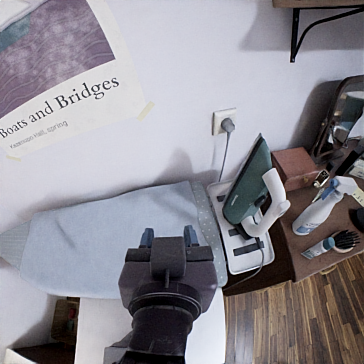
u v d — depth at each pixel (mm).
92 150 523
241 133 333
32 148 552
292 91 135
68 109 418
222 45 182
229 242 312
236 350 352
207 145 409
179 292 94
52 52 300
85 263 501
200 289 95
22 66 331
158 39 234
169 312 87
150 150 479
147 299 108
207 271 102
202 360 224
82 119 437
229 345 413
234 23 122
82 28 248
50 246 613
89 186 674
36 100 406
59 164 598
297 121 179
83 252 530
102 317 501
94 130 461
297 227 158
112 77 330
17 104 421
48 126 471
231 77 230
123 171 574
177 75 285
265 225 197
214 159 441
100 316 507
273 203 165
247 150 366
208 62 231
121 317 471
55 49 293
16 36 270
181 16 173
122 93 357
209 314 320
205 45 203
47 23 244
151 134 433
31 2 203
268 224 188
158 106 362
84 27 246
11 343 692
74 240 578
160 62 274
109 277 435
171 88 315
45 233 668
